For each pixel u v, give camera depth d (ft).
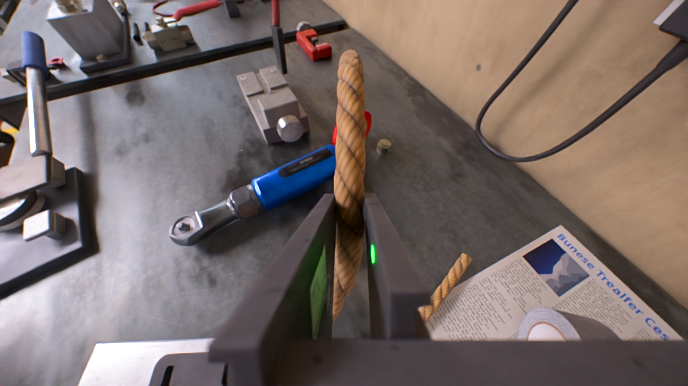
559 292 0.797
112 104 1.338
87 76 1.488
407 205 0.983
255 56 1.619
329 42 1.726
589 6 0.732
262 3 2.107
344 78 0.312
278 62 1.253
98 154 1.134
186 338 0.726
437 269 0.841
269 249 0.880
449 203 0.989
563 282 0.815
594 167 0.880
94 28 1.431
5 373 0.678
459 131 1.223
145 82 1.453
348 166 0.274
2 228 0.868
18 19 1.931
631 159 0.783
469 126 1.307
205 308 0.772
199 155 1.131
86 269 0.839
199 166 1.094
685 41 0.510
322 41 1.734
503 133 1.146
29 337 0.727
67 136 1.199
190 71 1.519
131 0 2.142
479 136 1.138
